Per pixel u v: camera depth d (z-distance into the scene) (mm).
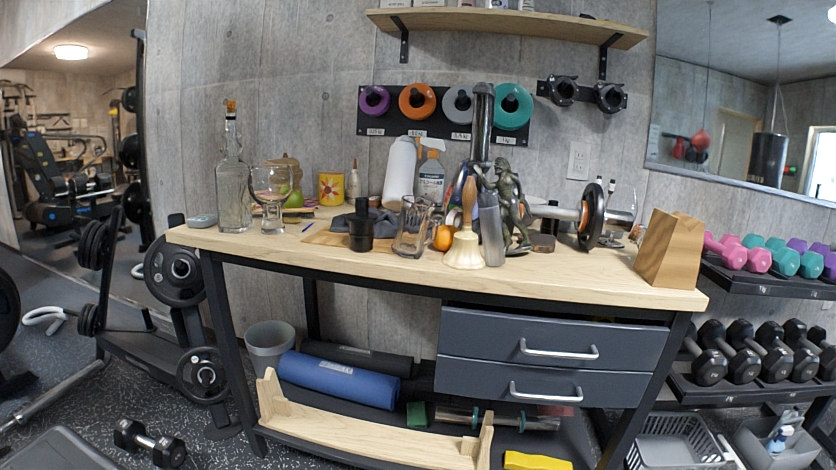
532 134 971
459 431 924
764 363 672
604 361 564
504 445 870
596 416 1118
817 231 832
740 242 731
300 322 1326
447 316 591
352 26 962
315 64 1018
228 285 1352
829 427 830
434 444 851
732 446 895
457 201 801
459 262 572
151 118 1195
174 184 1263
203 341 968
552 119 947
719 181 880
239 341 1439
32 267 1773
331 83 1029
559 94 915
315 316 1245
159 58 1106
